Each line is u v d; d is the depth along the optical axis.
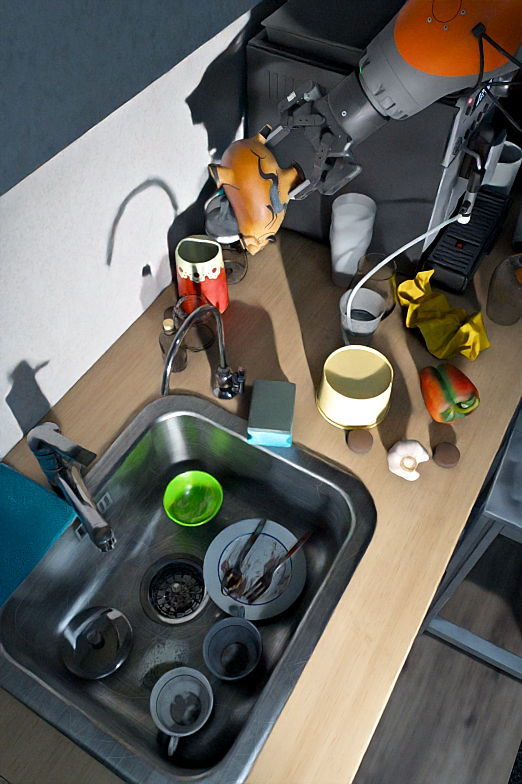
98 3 0.322
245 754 0.689
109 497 0.910
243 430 0.934
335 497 0.897
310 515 0.975
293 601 0.921
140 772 0.679
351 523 0.853
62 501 0.861
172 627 0.919
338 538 0.931
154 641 0.907
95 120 0.356
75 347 0.953
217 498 1.009
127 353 1.024
